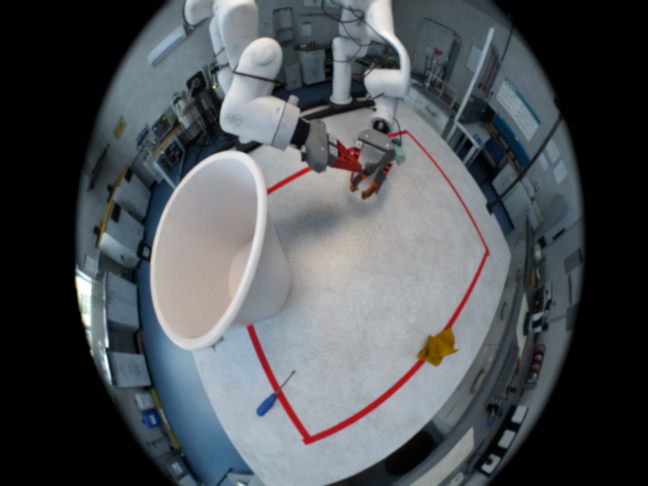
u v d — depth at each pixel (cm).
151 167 135.9
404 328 35.2
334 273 40.4
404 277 40.0
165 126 88.2
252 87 14.9
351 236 44.0
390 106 34.9
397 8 135.0
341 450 22.3
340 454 21.6
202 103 73.1
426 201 49.3
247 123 17.6
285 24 141.1
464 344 31.3
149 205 158.7
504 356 24.8
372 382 30.4
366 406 27.9
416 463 26.2
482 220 48.0
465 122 79.0
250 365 31.0
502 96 80.2
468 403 25.8
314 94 240.0
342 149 29.8
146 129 89.7
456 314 35.2
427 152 59.9
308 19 148.3
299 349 33.6
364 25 29.7
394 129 64.4
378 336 34.8
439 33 97.9
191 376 80.5
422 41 143.0
